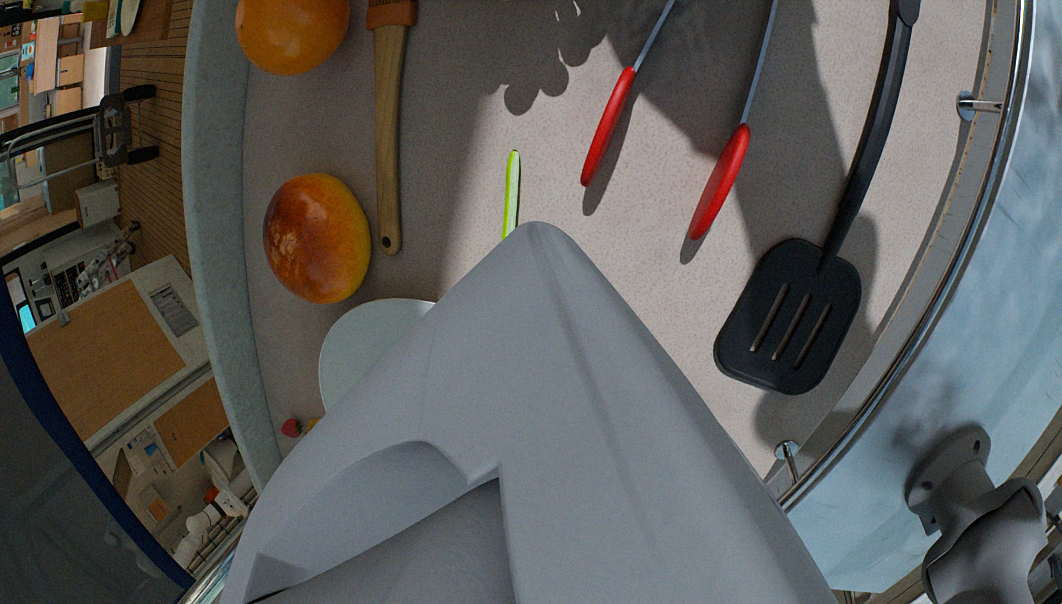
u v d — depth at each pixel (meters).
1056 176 0.088
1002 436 0.162
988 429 0.169
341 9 0.179
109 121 1.683
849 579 0.275
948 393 0.179
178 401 1.576
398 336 0.284
